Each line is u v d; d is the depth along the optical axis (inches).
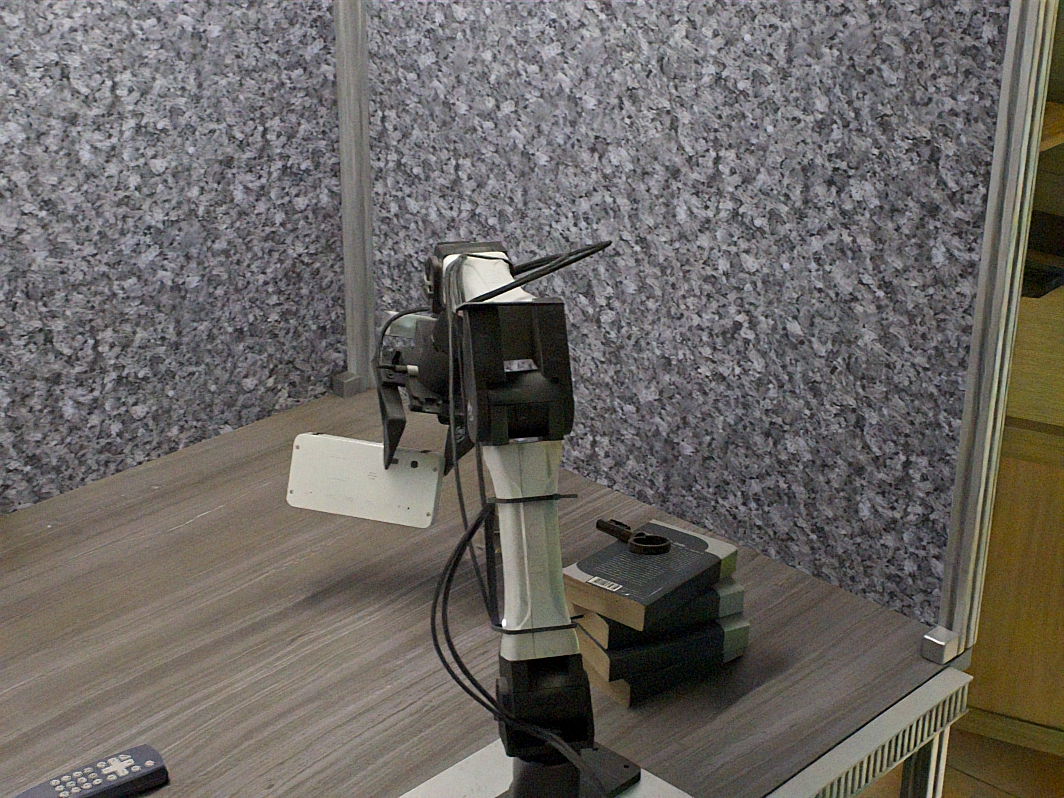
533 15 84.32
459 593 80.51
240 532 85.55
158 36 85.27
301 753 69.31
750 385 81.51
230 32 88.23
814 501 80.84
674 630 73.15
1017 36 65.84
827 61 73.41
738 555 83.93
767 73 75.72
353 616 78.62
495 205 90.00
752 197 78.25
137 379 90.35
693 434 84.95
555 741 63.24
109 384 89.18
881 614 79.17
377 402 99.43
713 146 78.95
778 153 76.55
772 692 73.46
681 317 83.29
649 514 87.60
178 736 70.26
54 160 83.14
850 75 72.82
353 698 72.79
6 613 78.59
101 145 84.75
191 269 90.79
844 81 73.11
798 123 75.35
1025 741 115.23
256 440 94.84
